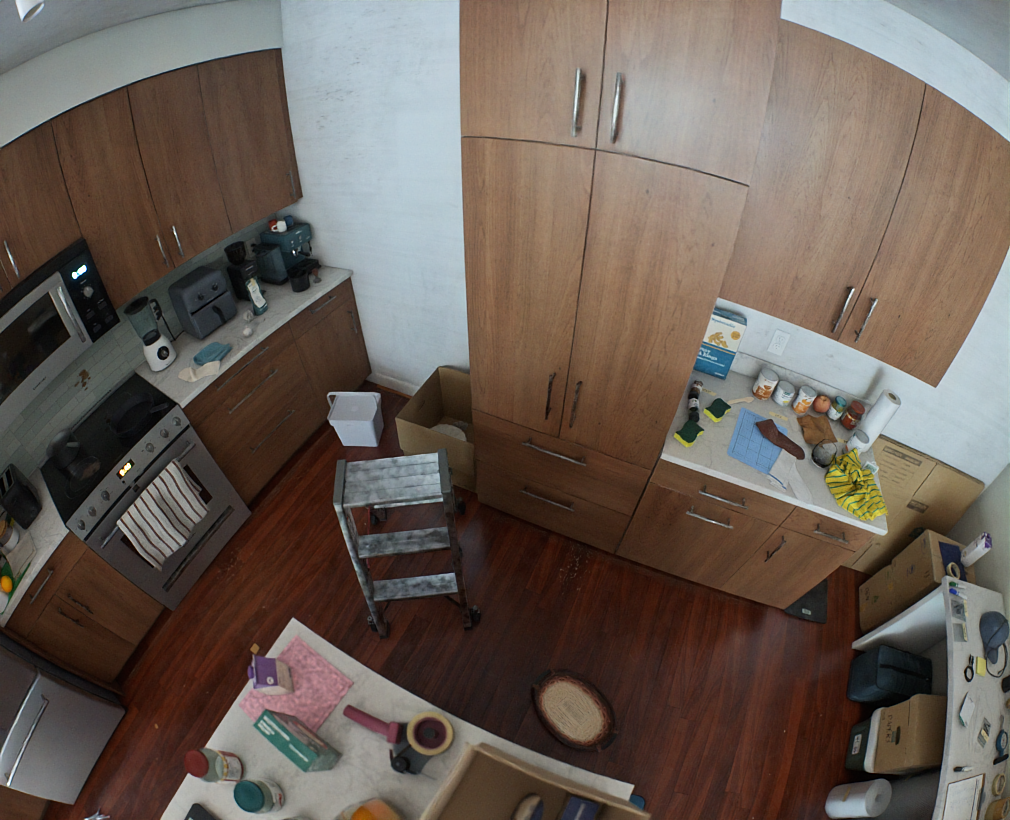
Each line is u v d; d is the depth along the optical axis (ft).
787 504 4.294
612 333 3.961
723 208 2.739
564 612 6.160
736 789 3.962
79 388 4.551
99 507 3.863
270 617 5.784
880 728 3.499
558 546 6.988
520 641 5.827
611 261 3.476
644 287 3.501
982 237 2.055
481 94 2.872
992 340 3.122
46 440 4.051
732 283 3.938
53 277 2.979
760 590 5.562
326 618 5.897
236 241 6.821
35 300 2.812
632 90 2.427
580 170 3.039
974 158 1.672
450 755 2.464
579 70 2.366
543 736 4.812
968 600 3.154
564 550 6.934
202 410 5.481
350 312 8.030
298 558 6.596
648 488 5.166
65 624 3.296
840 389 4.991
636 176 2.884
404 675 5.377
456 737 2.567
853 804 2.856
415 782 2.293
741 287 3.916
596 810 1.985
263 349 6.259
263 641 5.480
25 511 3.104
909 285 2.878
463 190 3.579
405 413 7.431
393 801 2.168
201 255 6.191
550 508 6.397
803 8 2.237
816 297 3.550
